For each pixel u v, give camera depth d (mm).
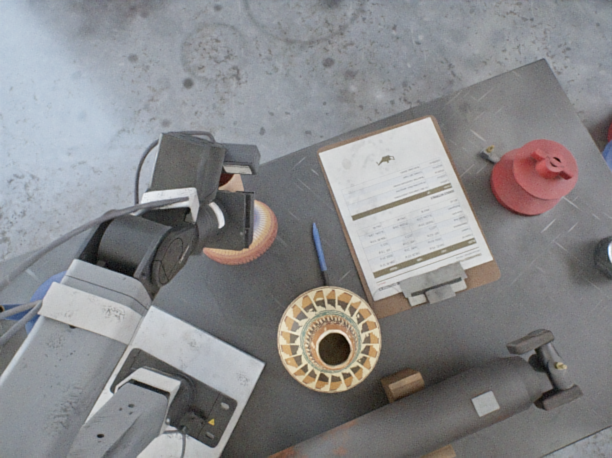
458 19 1876
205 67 1828
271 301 726
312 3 1895
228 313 722
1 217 1688
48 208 1696
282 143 1753
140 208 346
